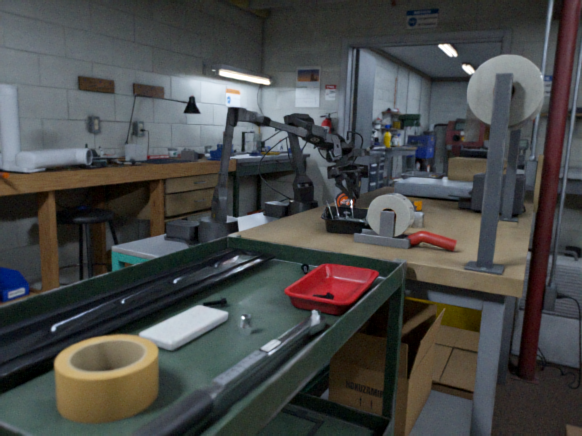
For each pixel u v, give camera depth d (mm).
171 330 678
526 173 2038
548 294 2206
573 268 2373
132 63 3716
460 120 12667
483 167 2443
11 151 2417
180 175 3239
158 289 826
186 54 4260
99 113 3491
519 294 932
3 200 2930
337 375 1568
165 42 4006
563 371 2408
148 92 3870
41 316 695
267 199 5596
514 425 1943
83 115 3371
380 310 1843
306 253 1074
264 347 612
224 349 656
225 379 531
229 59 4827
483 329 1001
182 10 4146
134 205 3309
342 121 5044
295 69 5214
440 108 13199
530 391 2207
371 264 1008
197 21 4336
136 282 858
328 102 5097
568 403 2118
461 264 1017
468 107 12876
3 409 504
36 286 3191
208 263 993
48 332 655
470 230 1386
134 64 3735
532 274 2225
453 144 12542
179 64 4186
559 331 2437
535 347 2268
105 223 3455
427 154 11206
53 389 544
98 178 2637
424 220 1521
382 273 1000
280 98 5342
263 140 4978
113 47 3542
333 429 1061
